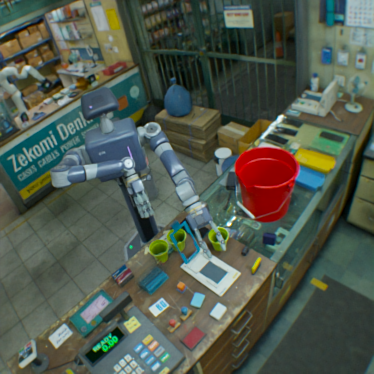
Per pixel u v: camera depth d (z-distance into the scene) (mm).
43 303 2421
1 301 2551
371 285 1659
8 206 3756
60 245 2929
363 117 1691
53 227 3176
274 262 1171
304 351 1528
